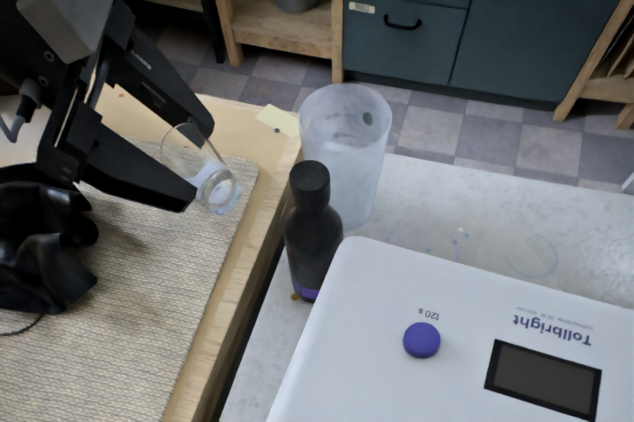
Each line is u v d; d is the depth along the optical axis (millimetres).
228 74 1702
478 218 333
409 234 329
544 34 1351
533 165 1507
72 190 324
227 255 323
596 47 1351
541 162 1511
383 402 170
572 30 1326
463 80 1530
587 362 175
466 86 1546
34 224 318
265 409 279
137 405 277
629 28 1370
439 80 1551
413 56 1501
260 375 288
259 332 300
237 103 384
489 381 172
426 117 1602
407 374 174
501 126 1578
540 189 342
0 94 386
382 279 191
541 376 172
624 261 315
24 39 230
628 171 1487
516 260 318
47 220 318
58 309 302
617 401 169
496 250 322
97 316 302
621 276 311
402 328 182
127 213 335
